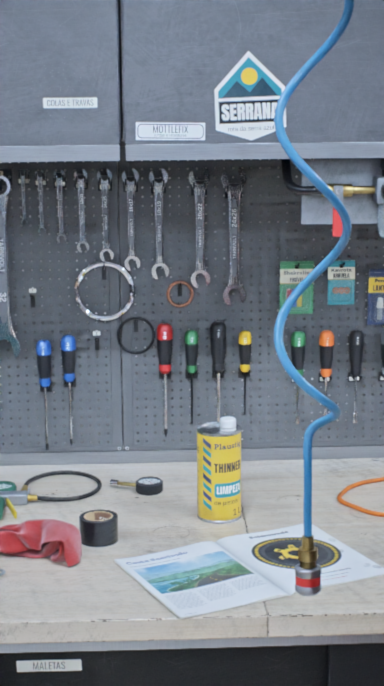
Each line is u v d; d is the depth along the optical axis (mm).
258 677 2148
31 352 2814
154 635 2070
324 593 2157
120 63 2483
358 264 2803
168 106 2343
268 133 2361
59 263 2774
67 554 2277
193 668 2140
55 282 2783
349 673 2121
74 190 2742
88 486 2725
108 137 2351
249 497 2646
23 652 2121
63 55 2315
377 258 2802
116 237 2767
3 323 2765
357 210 2483
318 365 2848
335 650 2111
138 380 2838
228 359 2836
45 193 2740
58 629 2061
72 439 2835
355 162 2463
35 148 2348
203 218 2748
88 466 2862
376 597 2138
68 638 2065
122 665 2133
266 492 2676
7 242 2760
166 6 2305
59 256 2771
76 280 2771
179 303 2829
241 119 2353
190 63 2328
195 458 2887
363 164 2464
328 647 2123
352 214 2484
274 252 2789
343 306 2822
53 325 2803
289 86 1083
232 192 2737
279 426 2875
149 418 2858
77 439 2861
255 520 2511
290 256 2793
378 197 2425
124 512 2563
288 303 1123
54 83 2325
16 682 2132
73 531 2308
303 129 2363
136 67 2326
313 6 2315
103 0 2298
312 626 2078
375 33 2330
